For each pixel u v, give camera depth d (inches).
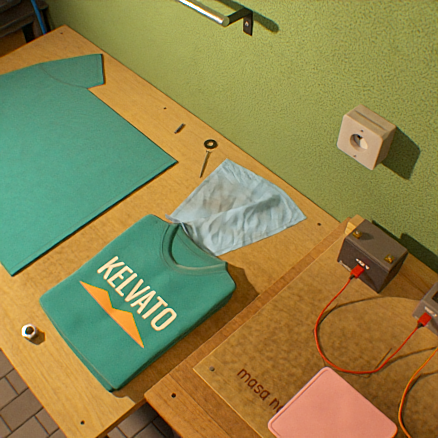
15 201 49.69
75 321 40.93
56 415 37.55
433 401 35.84
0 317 42.45
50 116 56.88
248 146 52.62
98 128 55.55
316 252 44.32
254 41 42.30
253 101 47.46
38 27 71.20
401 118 35.36
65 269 45.30
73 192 50.28
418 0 28.72
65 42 65.75
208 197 49.91
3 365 73.52
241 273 44.99
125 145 53.96
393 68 33.29
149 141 54.30
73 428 36.98
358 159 38.31
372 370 37.34
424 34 29.86
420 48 30.71
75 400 38.30
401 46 31.72
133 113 57.13
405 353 38.19
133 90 59.49
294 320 40.07
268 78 43.87
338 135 41.49
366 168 41.23
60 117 56.74
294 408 35.85
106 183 50.91
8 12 68.21
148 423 68.93
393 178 39.50
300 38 38.16
